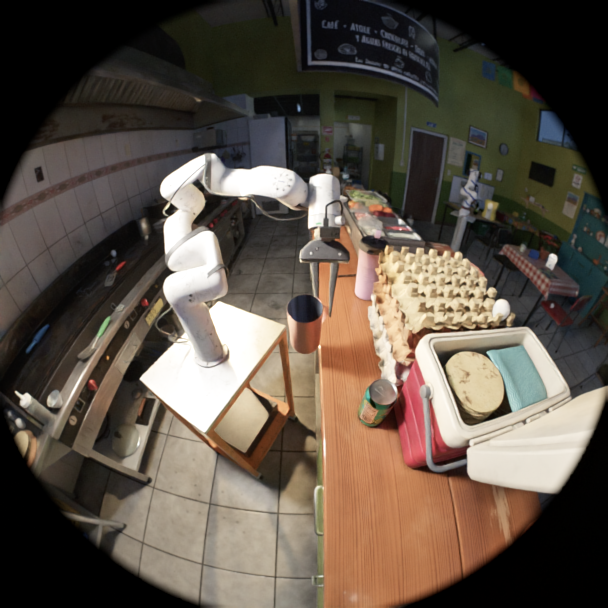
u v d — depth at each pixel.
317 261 0.531
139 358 1.415
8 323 0.548
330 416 0.485
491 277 2.730
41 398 0.435
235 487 1.014
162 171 2.060
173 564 0.560
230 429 1.025
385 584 0.179
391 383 0.424
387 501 0.320
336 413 0.490
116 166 1.336
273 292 2.467
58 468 0.663
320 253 0.515
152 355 1.461
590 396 0.130
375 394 0.409
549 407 0.207
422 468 0.363
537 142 2.317
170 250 0.541
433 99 1.758
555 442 0.087
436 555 0.204
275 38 2.147
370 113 4.167
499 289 2.487
